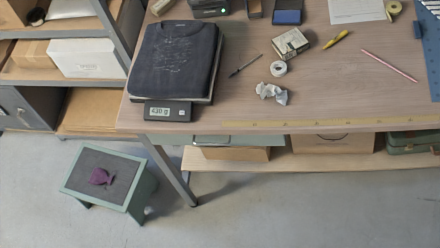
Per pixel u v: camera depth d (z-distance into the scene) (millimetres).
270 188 2324
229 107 1634
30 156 2599
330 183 2299
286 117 1579
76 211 2344
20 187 2467
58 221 2312
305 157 2185
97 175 2172
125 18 2115
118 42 1901
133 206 2163
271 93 1647
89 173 2200
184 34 1745
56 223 2305
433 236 2039
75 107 2632
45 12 1927
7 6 1820
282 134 1638
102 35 1880
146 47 1736
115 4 1933
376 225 2121
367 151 2131
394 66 1653
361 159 2138
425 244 2021
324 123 1544
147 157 2523
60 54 2028
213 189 2357
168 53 1699
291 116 1579
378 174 2293
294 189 2304
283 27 1840
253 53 1776
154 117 1617
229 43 1823
